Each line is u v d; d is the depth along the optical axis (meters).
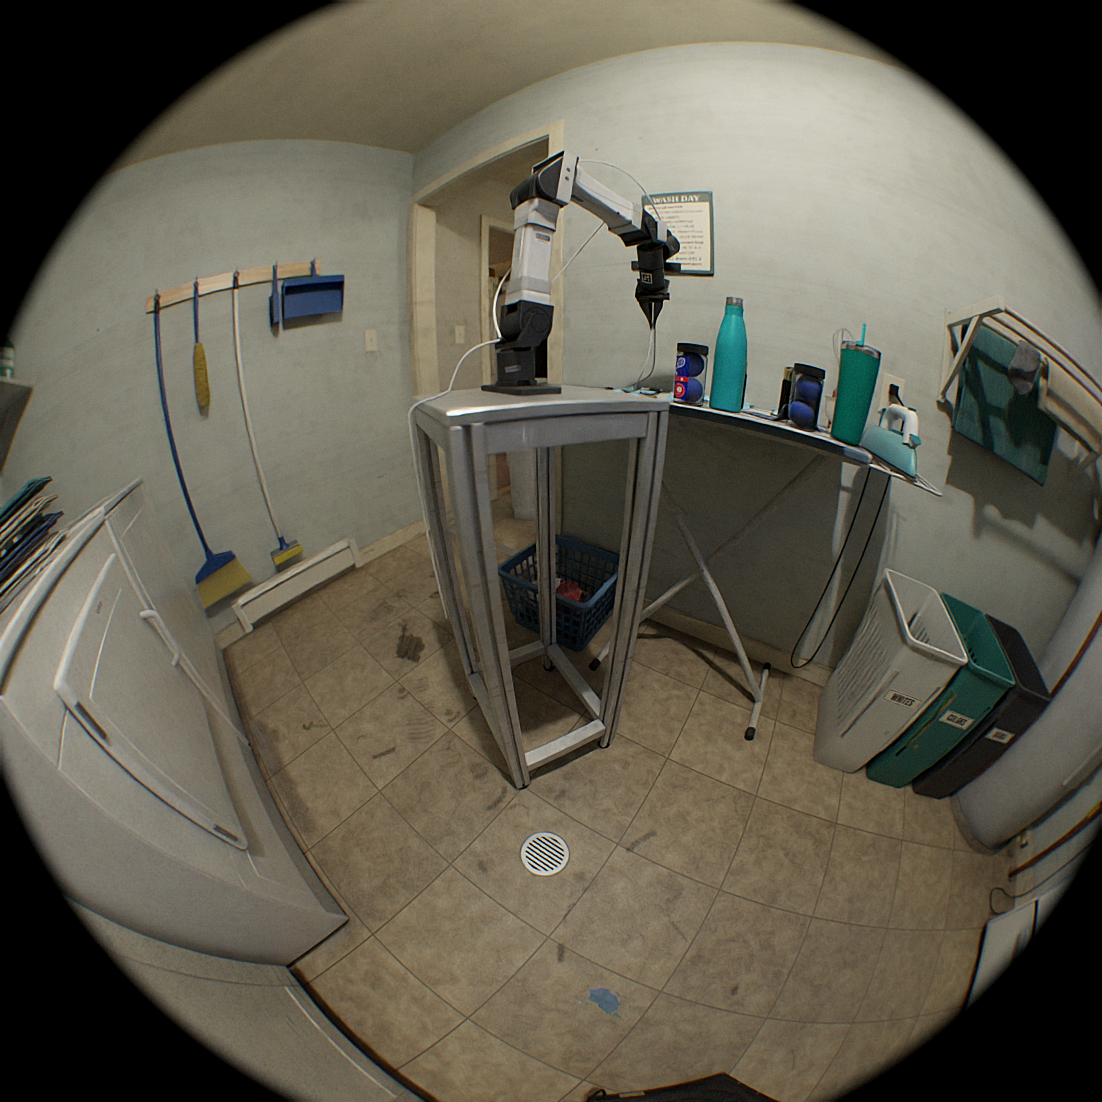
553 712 1.049
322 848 0.566
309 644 1.228
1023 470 0.294
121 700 0.171
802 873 0.508
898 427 0.600
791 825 0.641
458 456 0.348
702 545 1.161
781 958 0.317
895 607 0.618
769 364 0.766
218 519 1.008
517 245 0.398
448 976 0.350
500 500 2.539
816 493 0.845
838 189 0.334
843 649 0.958
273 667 1.087
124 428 0.482
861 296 0.497
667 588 1.329
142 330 0.382
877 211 0.303
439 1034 0.198
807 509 0.882
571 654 1.268
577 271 0.930
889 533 0.731
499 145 0.707
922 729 0.530
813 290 0.576
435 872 0.589
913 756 0.551
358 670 1.144
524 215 0.362
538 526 0.908
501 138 0.689
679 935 0.448
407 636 1.321
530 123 0.603
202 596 0.957
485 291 1.759
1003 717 0.311
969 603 0.578
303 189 0.607
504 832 0.708
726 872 0.572
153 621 0.448
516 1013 0.284
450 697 1.082
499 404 0.362
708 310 0.786
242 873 0.228
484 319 1.857
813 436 0.495
